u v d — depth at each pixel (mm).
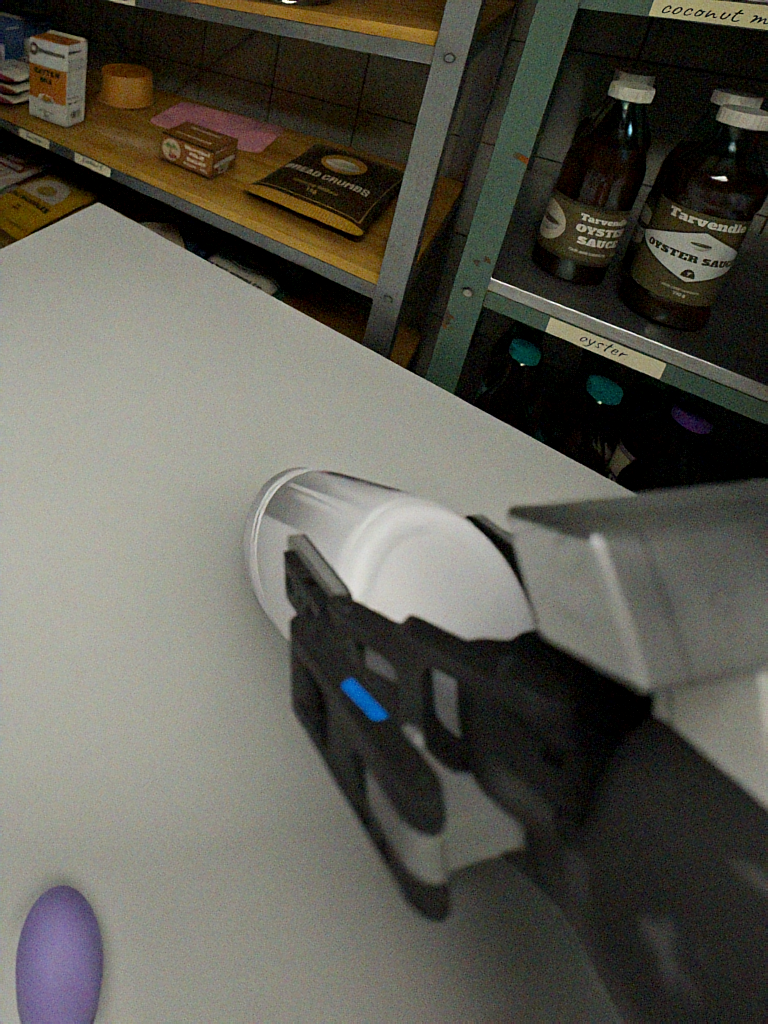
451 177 1093
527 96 627
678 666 110
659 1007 110
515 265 722
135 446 605
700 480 881
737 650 113
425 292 1172
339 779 161
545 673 163
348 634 190
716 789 119
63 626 452
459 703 167
